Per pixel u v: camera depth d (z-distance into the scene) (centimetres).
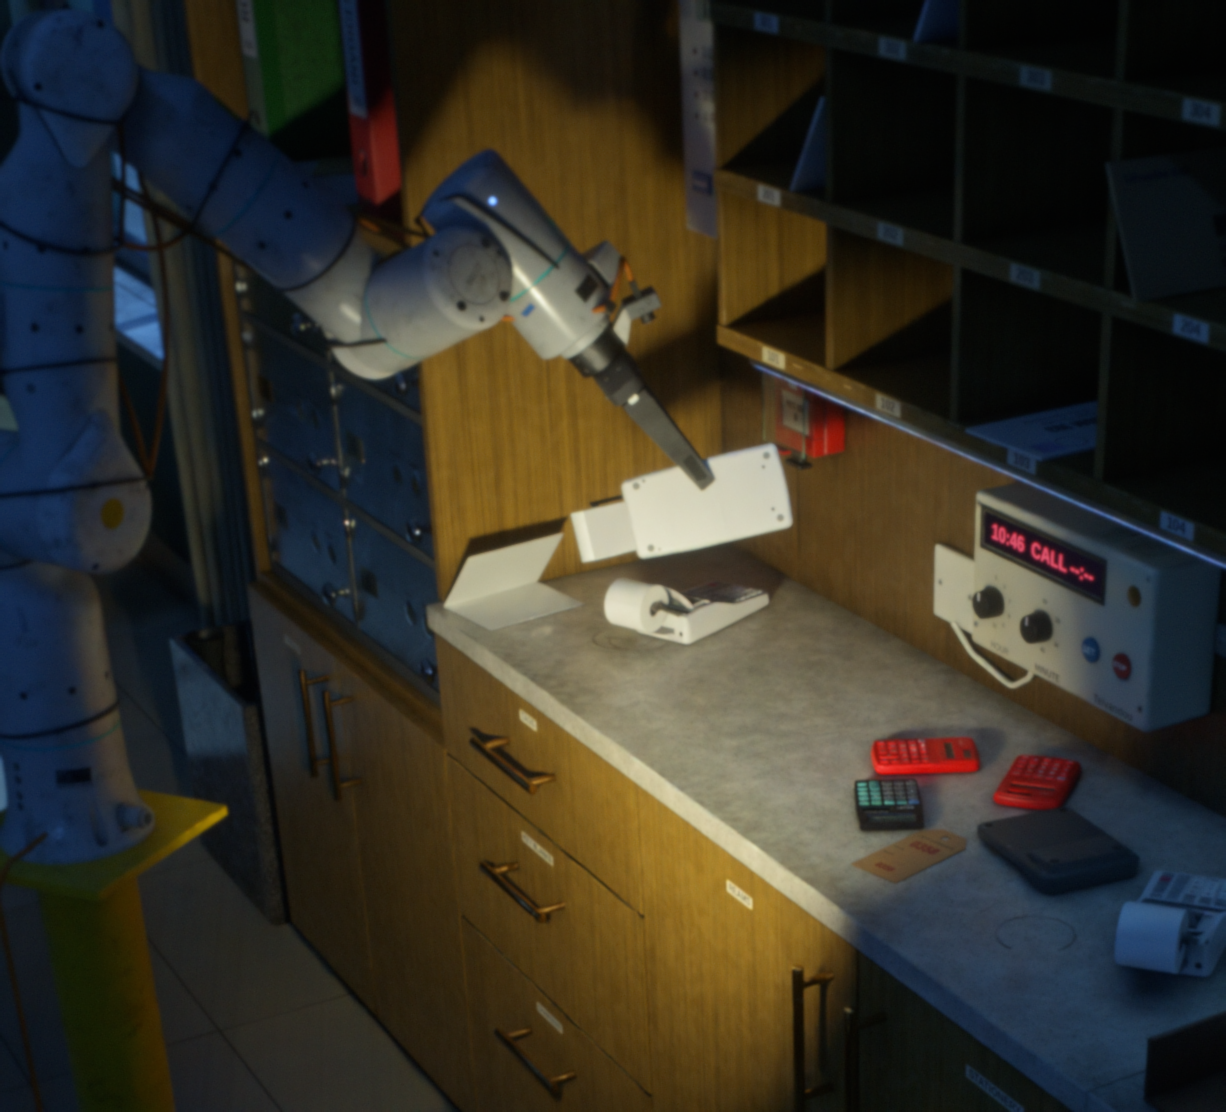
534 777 280.6
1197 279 188.2
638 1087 278.0
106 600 560.4
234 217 223.9
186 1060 373.2
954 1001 206.8
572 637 284.3
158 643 534.8
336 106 327.9
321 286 229.7
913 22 214.1
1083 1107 193.1
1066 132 207.0
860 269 227.1
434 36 266.0
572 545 302.5
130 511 224.8
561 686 270.7
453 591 291.4
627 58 278.8
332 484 326.7
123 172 218.7
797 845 233.0
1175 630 226.6
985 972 209.8
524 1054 298.2
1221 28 184.7
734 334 244.7
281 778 374.3
